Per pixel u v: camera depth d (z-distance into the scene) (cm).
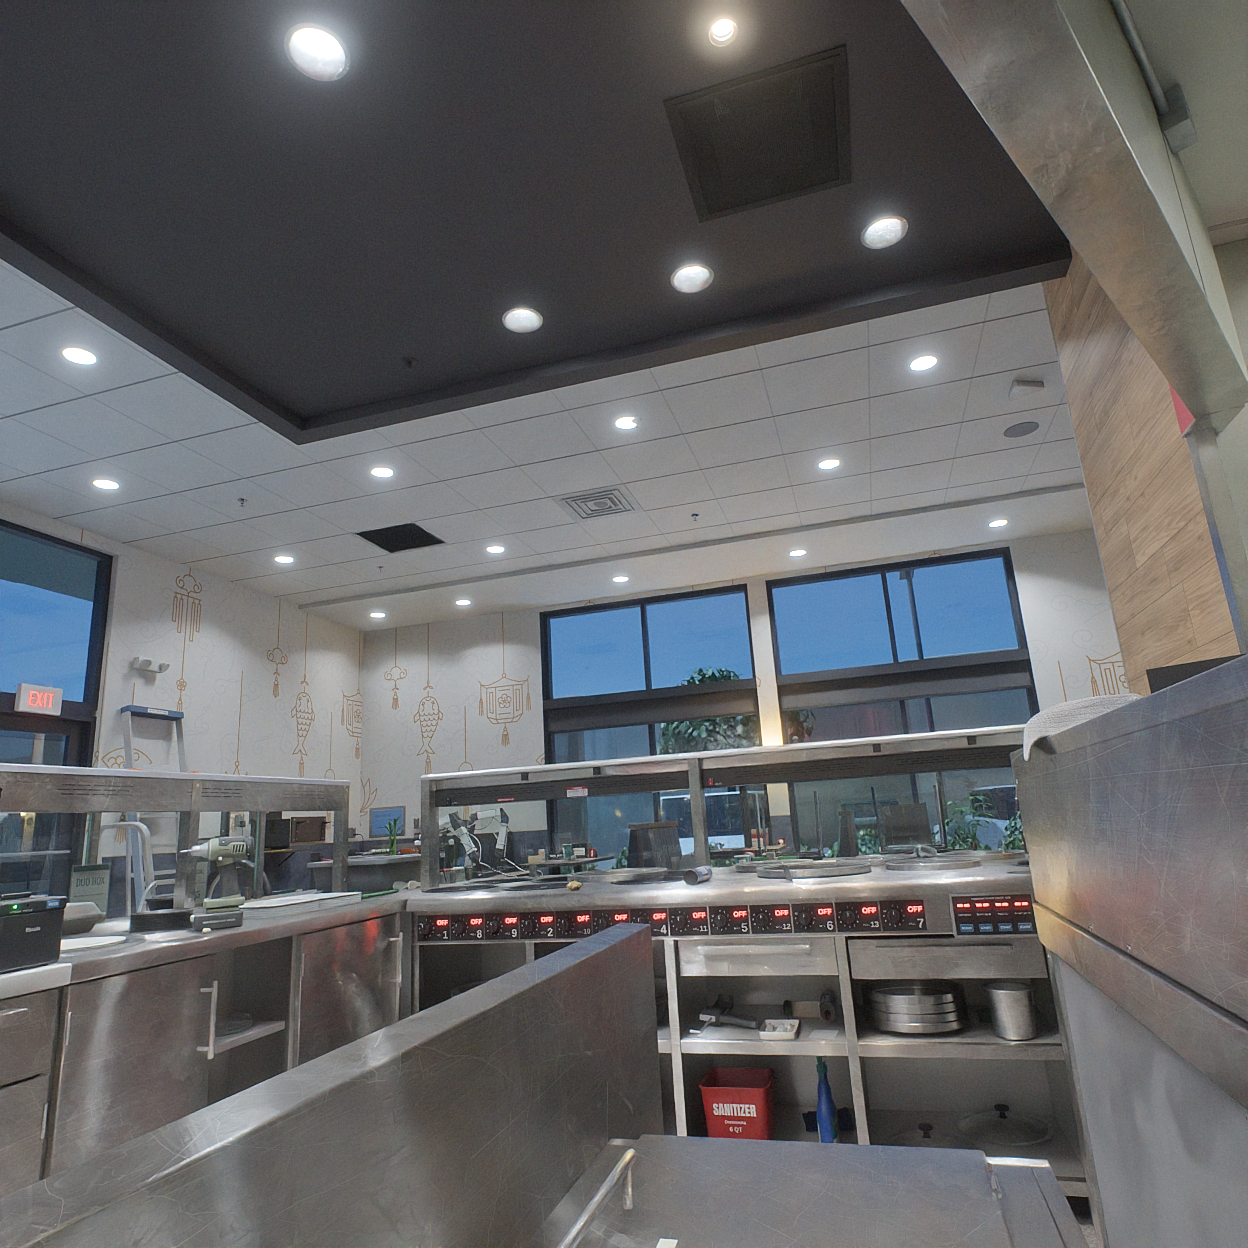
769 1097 243.0
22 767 203.2
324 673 909.2
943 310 426.2
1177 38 185.3
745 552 781.0
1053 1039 221.4
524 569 807.0
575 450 558.9
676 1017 244.9
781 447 573.4
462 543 724.3
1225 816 55.7
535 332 370.2
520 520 678.9
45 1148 155.6
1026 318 437.8
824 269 339.3
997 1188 76.5
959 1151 86.3
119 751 647.8
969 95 122.8
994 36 113.6
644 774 312.5
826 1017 249.0
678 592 882.6
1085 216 150.0
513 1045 79.0
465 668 939.2
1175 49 188.0
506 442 541.3
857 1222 72.8
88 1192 38.8
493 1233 70.9
